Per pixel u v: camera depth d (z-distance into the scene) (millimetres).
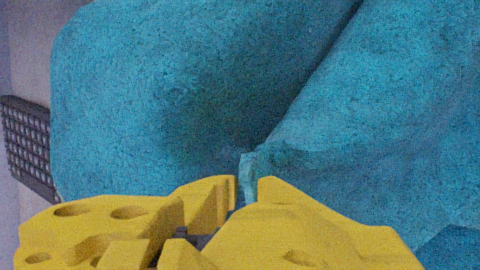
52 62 169
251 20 144
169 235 78
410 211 190
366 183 179
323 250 63
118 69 147
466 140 200
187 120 145
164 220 74
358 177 173
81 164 161
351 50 160
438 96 153
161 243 73
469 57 156
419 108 151
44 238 66
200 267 51
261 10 145
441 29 151
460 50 153
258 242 60
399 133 150
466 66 156
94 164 158
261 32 146
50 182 584
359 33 160
